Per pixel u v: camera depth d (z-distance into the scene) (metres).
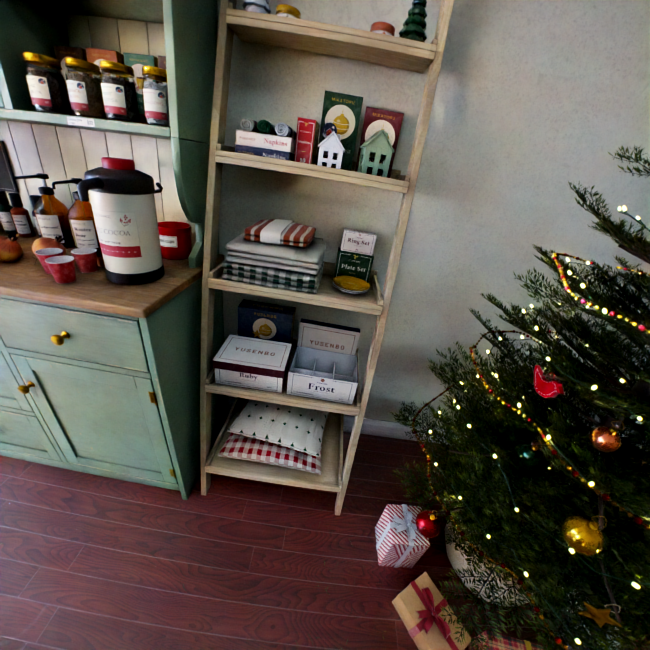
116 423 0.843
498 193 0.893
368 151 0.726
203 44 0.663
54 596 0.730
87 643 0.667
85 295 0.618
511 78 0.741
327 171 0.715
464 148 0.836
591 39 0.684
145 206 0.645
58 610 0.708
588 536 0.414
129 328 0.654
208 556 0.893
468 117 0.795
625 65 0.704
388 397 1.350
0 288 0.593
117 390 0.770
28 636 0.653
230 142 0.858
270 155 0.727
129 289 0.676
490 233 0.957
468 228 0.954
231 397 1.398
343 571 0.919
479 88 0.758
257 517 1.029
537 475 0.623
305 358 1.060
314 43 0.665
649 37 0.670
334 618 0.806
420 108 0.712
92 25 0.697
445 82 0.757
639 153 0.565
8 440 0.935
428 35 0.706
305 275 0.825
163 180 0.895
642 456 0.571
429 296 1.086
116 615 0.725
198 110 0.706
